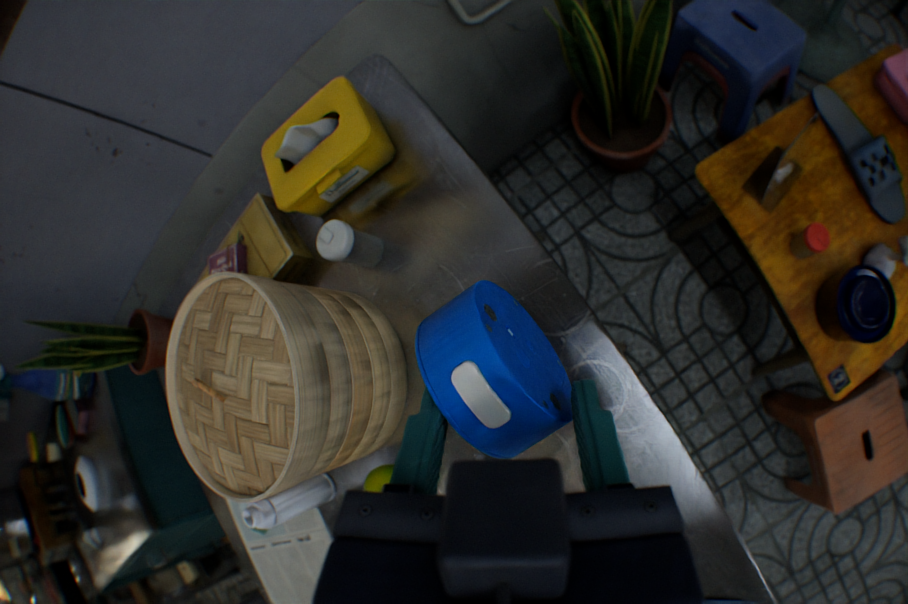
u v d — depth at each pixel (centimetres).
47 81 25.3
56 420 67.6
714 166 57.3
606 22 65.0
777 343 96.5
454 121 90.2
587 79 71.3
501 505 10.4
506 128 104.0
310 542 49.4
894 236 47.2
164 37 34.6
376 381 39.7
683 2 84.9
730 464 99.6
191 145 53.0
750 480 97.6
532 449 41.3
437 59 69.9
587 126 94.7
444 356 19.4
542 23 73.8
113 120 38.7
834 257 51.2
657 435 37.6
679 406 104.5
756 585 33.6
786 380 95.4
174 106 44.9
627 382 38.6
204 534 86.7
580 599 9.7
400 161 46.3
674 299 105.4
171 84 41.5
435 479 17.5
